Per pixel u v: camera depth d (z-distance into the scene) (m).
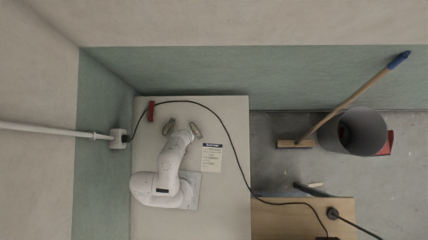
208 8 0.597
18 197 0.552
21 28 0.564
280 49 0.842
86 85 0.853
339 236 1.285
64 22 0.656
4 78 0.517
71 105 0.761
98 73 0.944
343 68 1.043
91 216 0.882
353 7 0.597
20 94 0.560
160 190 0.841
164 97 1.351
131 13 0.616
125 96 1.235
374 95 1.563
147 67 1.012
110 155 1.049
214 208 1.298
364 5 0.589
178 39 0.761
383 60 0.952
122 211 1.183
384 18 0.648
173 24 0.671
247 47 0.824
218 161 1.319
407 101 1.765
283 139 2.130
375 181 2.098
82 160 0.823
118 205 1.133
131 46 0.809
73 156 0.770
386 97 1.626
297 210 1.297
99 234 0.942
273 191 2.091
